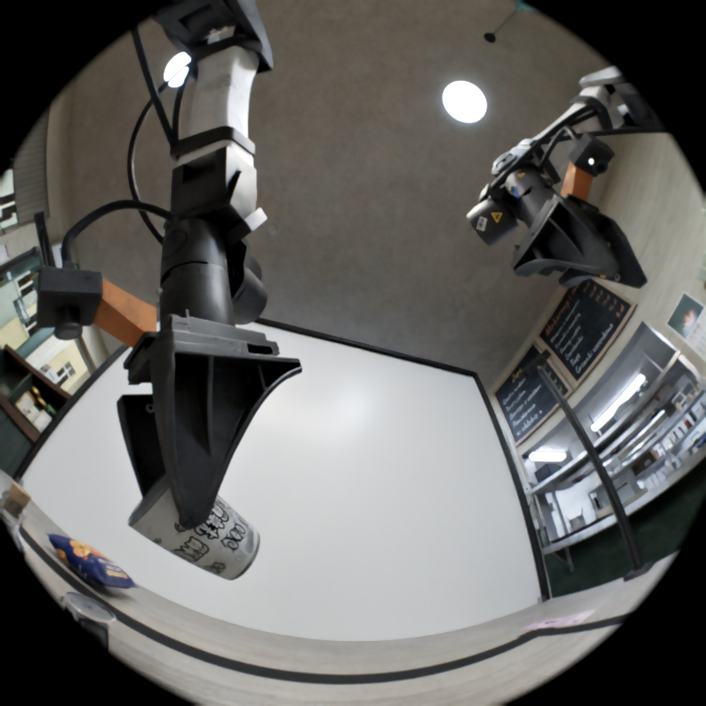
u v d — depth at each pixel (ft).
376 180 4.345
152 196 4.453
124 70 1.917
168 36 0.230
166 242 0.474
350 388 2.700
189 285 0.439
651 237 2.198
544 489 4.076
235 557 0.273
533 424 5.151
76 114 2.190
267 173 4.324
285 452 1.892
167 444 0.250
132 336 0.343
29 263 3.198
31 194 2.330
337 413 2.374
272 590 1.022
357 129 3.706
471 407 2.928
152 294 6.287
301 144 3.939
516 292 5.472
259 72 0.548
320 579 1.157
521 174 0.671
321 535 1.417
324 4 1.748
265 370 0.510
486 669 0.290
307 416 2.252
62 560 0.328
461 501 1.832
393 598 1.109
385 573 1.259
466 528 1.615
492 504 1.831
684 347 1.592
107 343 7.881
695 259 1.235
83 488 0.966
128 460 1.328
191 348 0.301
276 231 5.035
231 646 0.462
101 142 3.147
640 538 1.367
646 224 2.263
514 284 5.352
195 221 0.497
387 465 2.024
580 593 0.712
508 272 5.193
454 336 6.468
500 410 6.616
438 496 1.848
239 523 0.322
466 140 3.567
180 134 3.563
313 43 2.456
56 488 0.816
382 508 1.684
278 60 2.693
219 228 0.565
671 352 5.567
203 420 0.326
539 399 5.186
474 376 3.491
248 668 0.324
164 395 0.257
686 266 1.466
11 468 0.741
